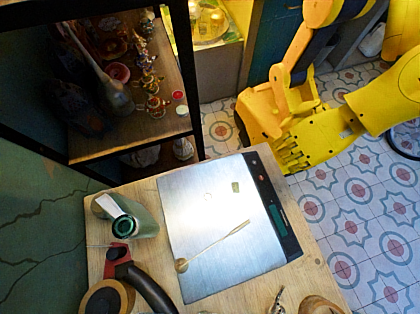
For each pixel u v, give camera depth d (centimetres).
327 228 130.1
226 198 51.5
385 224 131.5
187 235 47.8
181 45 32.6
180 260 44.1
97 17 80.9
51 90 41.4
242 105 128.1
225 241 47.3
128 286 45.2
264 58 141.5
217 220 49.2
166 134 58.6
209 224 48.8
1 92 41.2
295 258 48.2
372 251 124.8
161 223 54.0
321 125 30.2
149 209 55.5
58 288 40.2
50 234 42.2
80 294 45.5
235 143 155.6
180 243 47.0
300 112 35.2
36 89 52.0
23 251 35.4
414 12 20.9
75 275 45.6
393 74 22.1
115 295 42.8
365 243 126.6
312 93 108.8
